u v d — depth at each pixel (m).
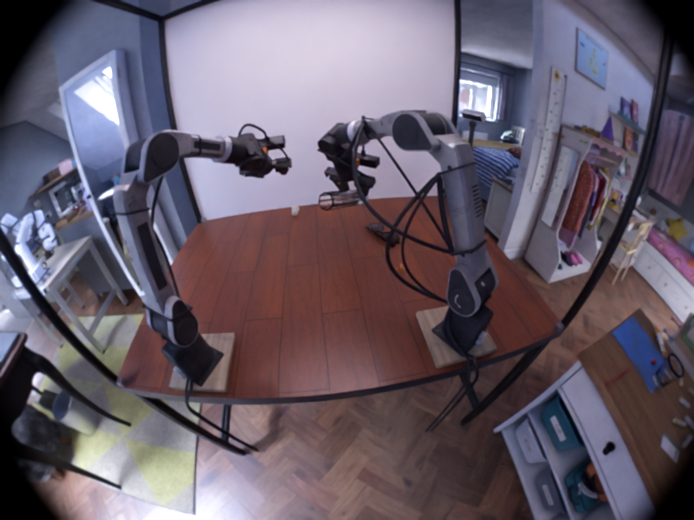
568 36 0.775
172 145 0.266
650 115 0.152
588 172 1.168
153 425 0.884
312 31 0.595
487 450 0.848
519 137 4.383
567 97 1.092
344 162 0.526
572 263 1.734
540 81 1.043
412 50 0.674
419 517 0.645
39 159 1.232
